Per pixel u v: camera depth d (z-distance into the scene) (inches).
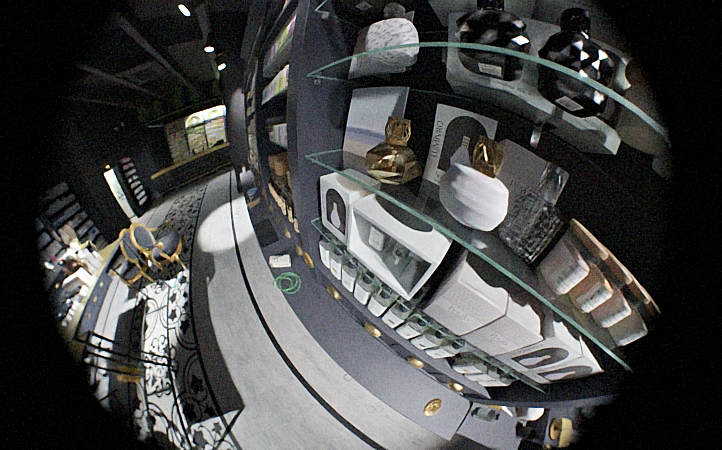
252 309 44.17
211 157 148.41
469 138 8.44
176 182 109.77
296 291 29.73
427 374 13.64
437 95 12.23
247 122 67.14
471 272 8.64
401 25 4.01
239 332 33.34
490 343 5.86
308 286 31.51
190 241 61.14
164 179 93.35
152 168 81.93
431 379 13.03
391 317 16.27
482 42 2.06
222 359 20.32
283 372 25.95
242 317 39.39
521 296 5.64
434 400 8.73
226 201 106.31
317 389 23.05
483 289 7.22
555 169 2.63
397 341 15.80
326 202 18.56
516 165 6.16
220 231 76.44
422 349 14.13
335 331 23.31
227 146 167.92
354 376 15.22
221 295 43.48
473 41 2.35
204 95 114.81
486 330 6.30
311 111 13.95
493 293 6.72
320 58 10.25
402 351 16.97
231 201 107.03
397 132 9.65
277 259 34.23
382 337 20.11
